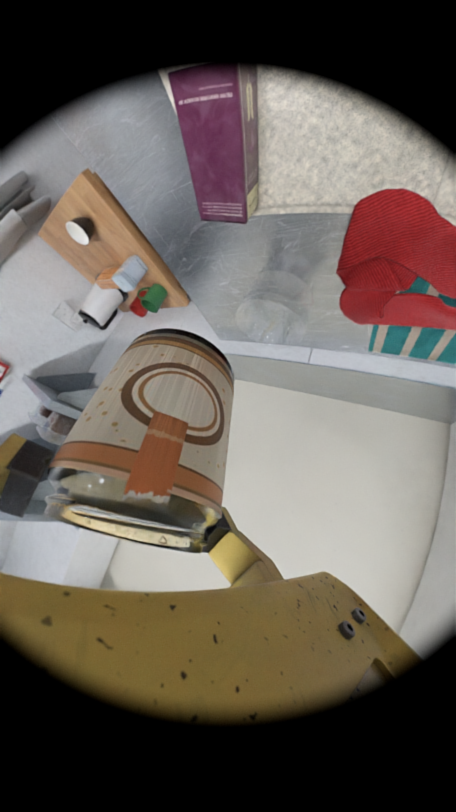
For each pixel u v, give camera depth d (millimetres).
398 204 177
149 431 59
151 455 55
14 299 713
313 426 671
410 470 493
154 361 79
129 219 580
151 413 63
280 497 621
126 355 87
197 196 223
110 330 1147
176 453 59
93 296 820
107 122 185
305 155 177
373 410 606
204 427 72
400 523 451
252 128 154
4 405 763
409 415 550
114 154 233
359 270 281
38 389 597
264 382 767
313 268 327
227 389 97
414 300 280
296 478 625
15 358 772
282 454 677
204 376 85
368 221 210
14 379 784
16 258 670
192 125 145
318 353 532
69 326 918
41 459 52
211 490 64
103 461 51
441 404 414
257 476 681
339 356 502
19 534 790
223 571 81
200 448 67
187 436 65
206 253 385
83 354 1045
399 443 534
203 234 344
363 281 288
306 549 526
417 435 519
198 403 75
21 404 827
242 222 241
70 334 964
